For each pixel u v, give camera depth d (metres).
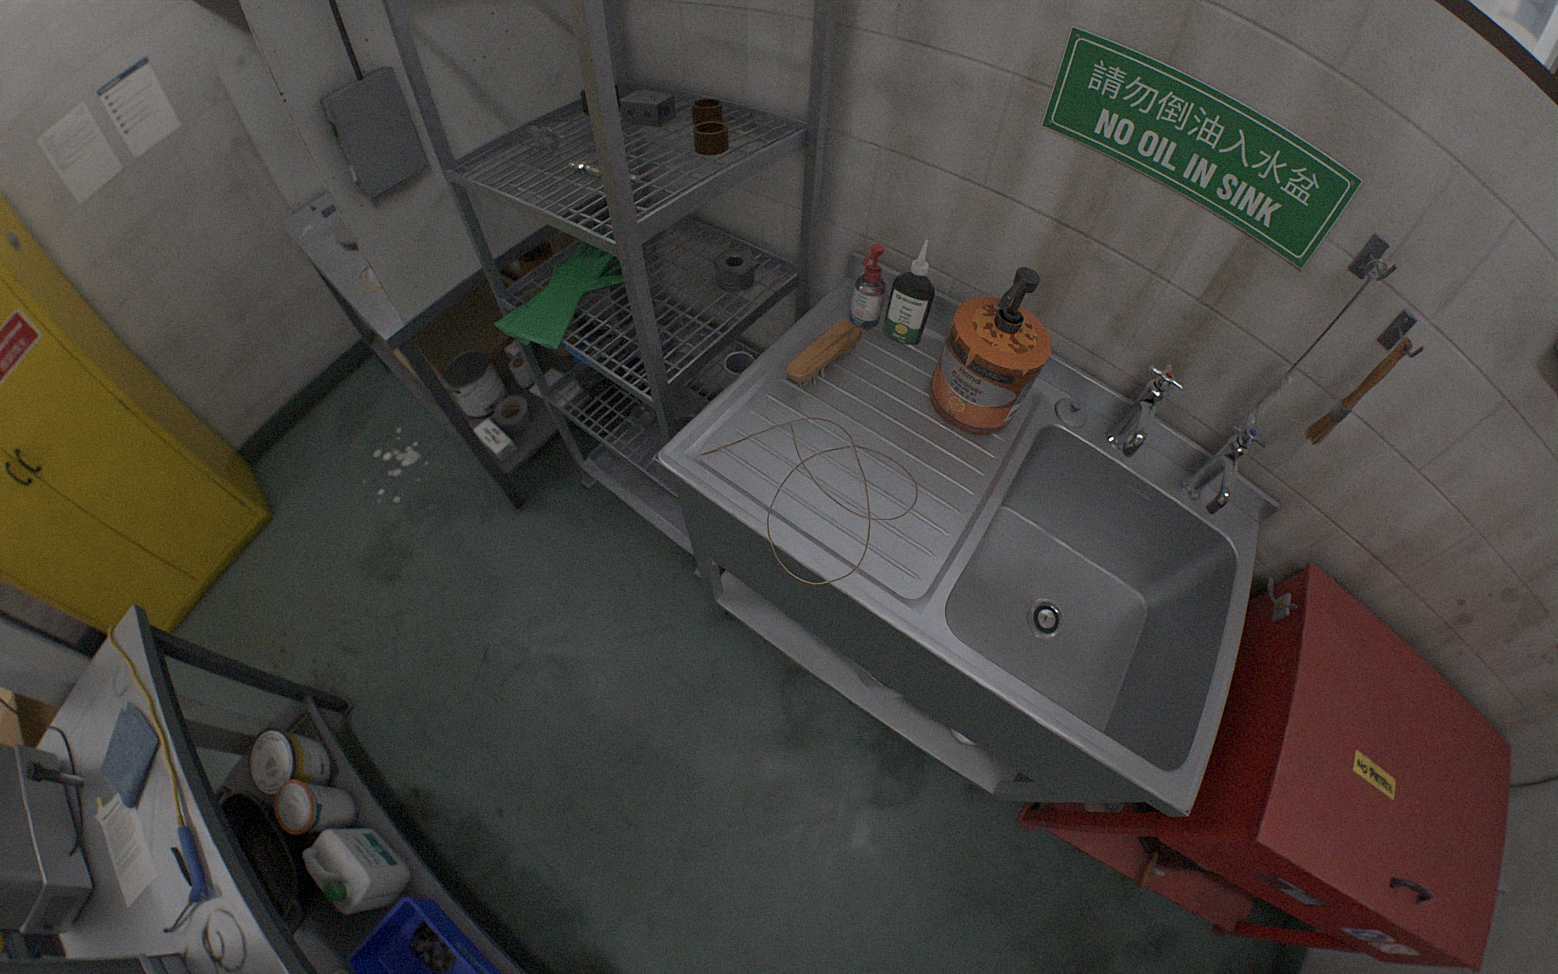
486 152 0.863
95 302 0.965
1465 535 0.448
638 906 1.143
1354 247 0.423
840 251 1.075
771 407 0.907
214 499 1.440
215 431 1.644
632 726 1.419
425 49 0.727
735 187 1.120
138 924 0.340
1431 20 0.181
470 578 1.645
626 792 1.316
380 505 1.782
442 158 0.809
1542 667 0.341
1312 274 0.491
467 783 1.291
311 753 1.030
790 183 1.021
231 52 0.910
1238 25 0.363
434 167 0.905
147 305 1.165
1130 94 0.520
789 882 1.192
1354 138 0.344
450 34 0.745
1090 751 0.595
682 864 1.214
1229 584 0.732
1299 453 0.657
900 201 0.897
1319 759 0.522
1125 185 0.617
